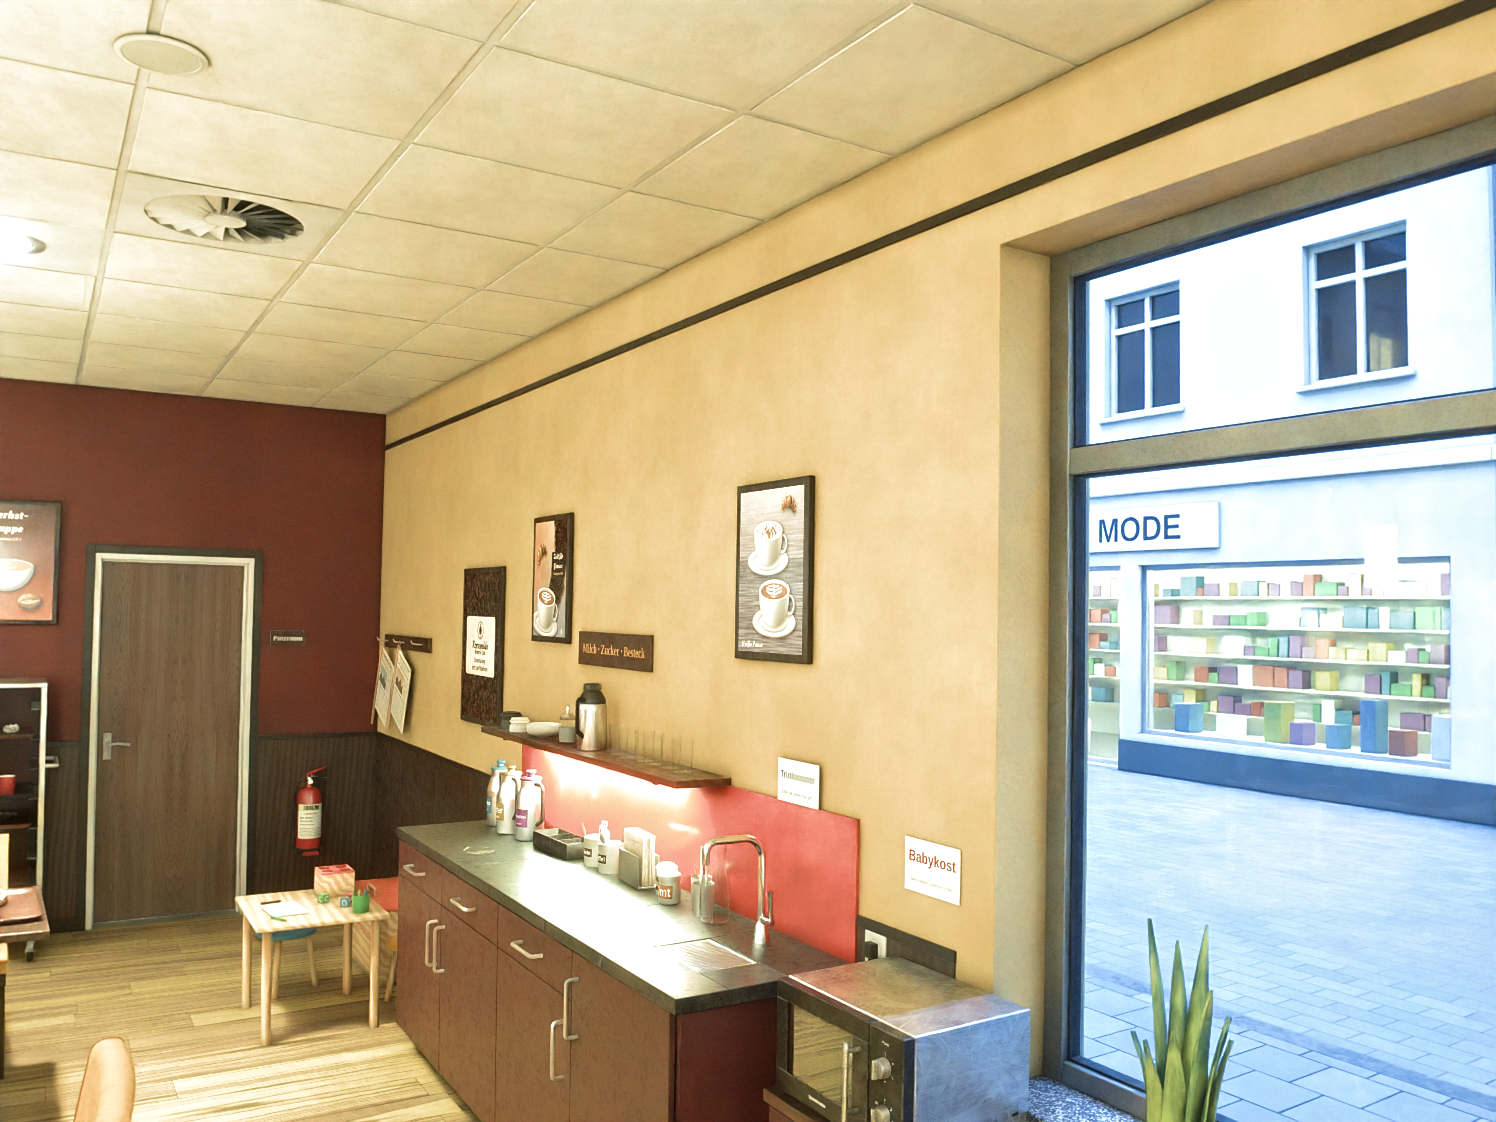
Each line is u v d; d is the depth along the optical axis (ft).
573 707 15.234
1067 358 8.867
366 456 23.616
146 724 21.652
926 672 9.334
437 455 20.713
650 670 13.329
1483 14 5.792
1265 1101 14.228
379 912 16.441
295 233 12.360
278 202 11.221
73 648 20.727
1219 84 7.153
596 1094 10.129
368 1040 15.864
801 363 11.002
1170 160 7.459
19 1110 13.230
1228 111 7.094
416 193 10.937
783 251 11.334
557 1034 10.891
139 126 9.382
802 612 10.725
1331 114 6.508
